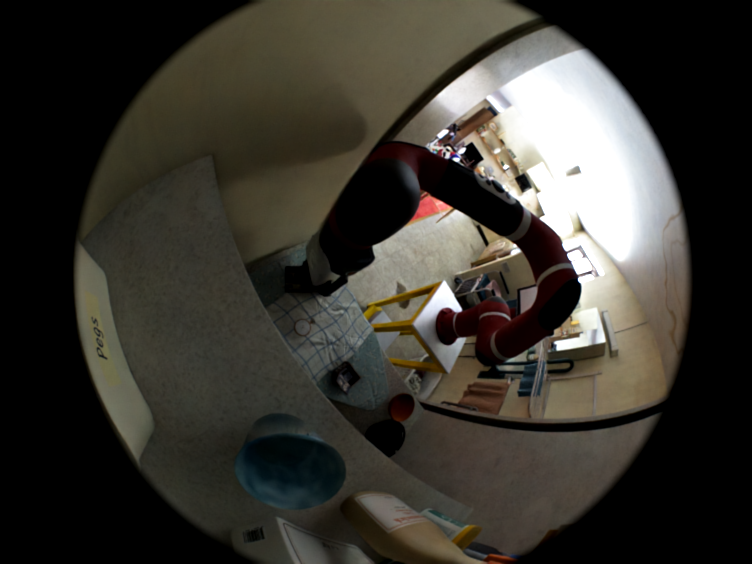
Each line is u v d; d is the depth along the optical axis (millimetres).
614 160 342
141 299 61
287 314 481
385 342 1442
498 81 155
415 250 2307
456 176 272
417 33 69
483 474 293
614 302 790
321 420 129
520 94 1233
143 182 56
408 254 2214
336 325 558
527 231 302
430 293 1009
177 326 82
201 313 98
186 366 79
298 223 455
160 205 78
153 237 74
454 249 2888
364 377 561
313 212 448
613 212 715
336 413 139
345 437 135
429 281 2311
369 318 1533
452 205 322
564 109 567
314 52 71
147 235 69
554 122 973
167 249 84
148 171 54
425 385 1672
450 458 417
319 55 77
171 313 81
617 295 792
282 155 202
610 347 569
